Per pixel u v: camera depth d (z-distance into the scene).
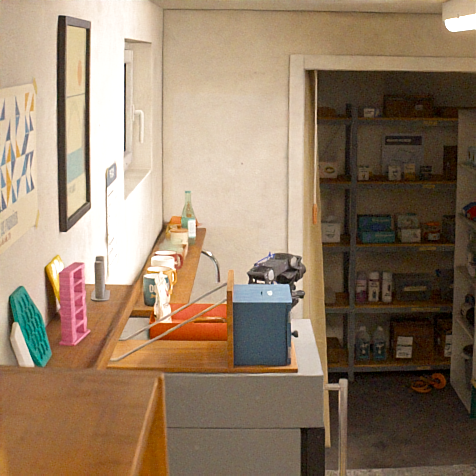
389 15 4.475
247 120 4.425
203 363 2.441
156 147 4.126
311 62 4.431
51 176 1.886
